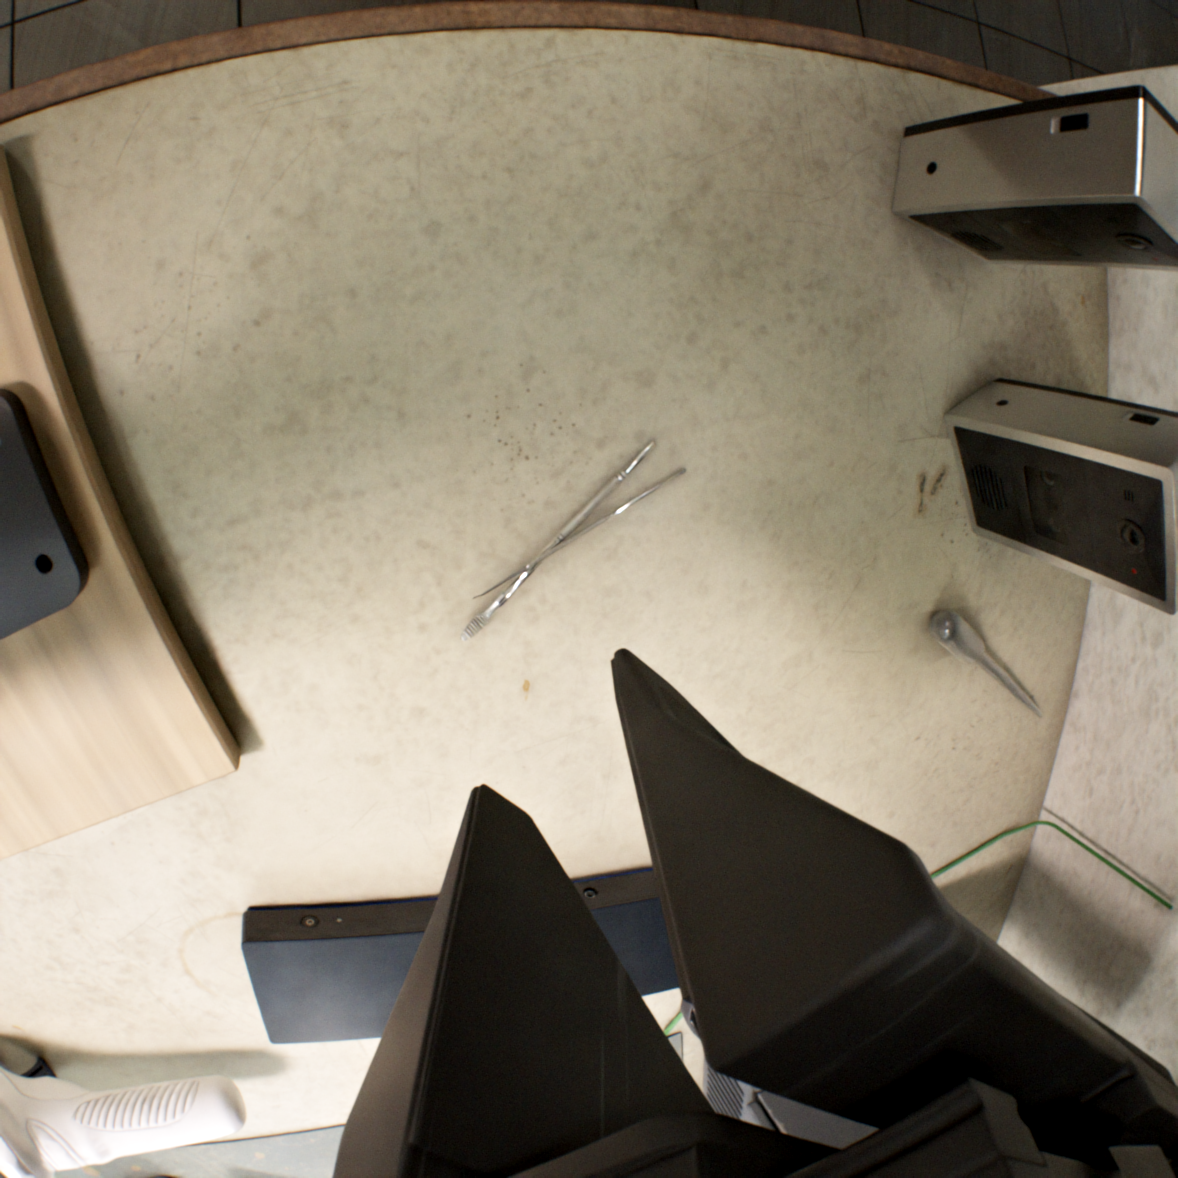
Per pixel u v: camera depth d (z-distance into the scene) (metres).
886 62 0.231
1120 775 0.368
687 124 0.219
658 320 0.240
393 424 0.224
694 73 0.213
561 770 0.285
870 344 0.269
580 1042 0.093
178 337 0.192
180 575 0.215
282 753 0.246
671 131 0.218
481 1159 0.066
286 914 0.260
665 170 0.223
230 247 0.189
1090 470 0.224
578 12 0.194
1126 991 0.357
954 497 0.309
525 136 0.205
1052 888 0.433
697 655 0.288
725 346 0.251
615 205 0.222
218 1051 0.280
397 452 0.227
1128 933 0.360
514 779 0.280
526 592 0.256
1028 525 0.275
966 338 0.285
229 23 0.701
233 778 0.242
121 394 0.191
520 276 0.221
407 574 0.241
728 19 0.208
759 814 0.062
